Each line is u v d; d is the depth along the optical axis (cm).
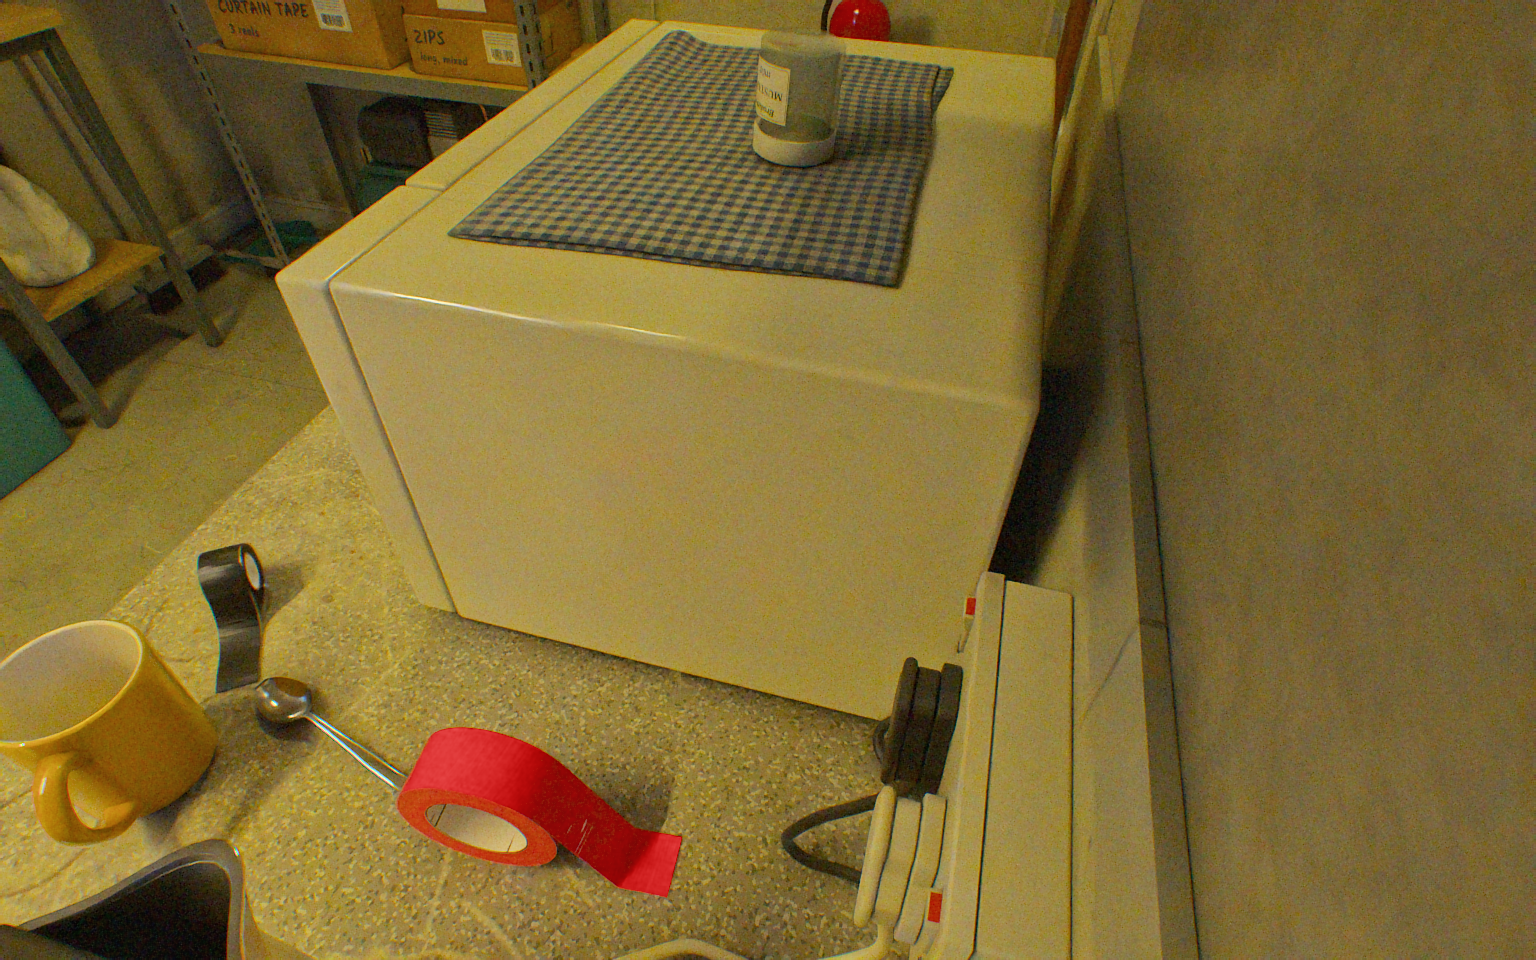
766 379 35.6
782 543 42.7
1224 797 17.7
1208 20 33.3
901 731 32.4
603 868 44.9
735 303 37.9
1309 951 13.5
